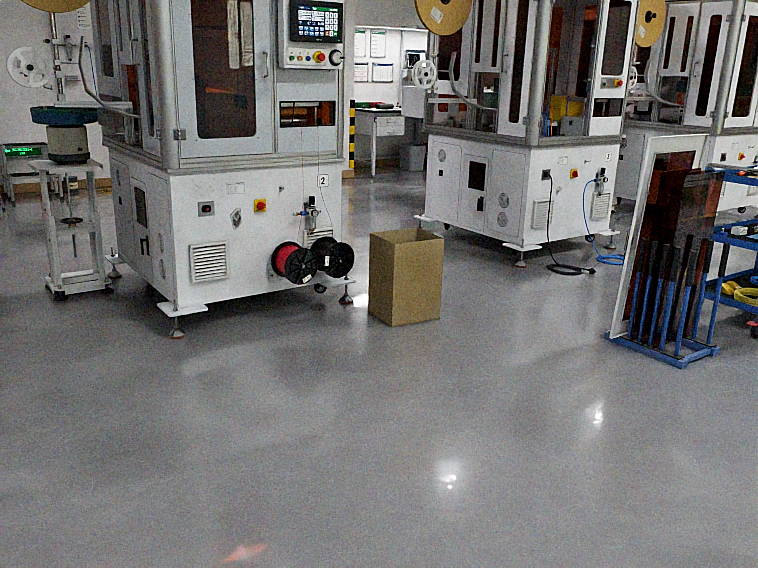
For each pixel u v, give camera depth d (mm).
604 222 5278
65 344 3304
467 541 2019
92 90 6915
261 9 3252
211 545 1972
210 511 2119
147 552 1937
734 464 2455
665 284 3230
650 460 2465
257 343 3379
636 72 5986
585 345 3469
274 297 4038
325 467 2366
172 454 2417
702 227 3274
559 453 2493
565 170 4855
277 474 2318
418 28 8564
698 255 3328
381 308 3700
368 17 8512
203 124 3250
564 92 5459
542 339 3530
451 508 2167
